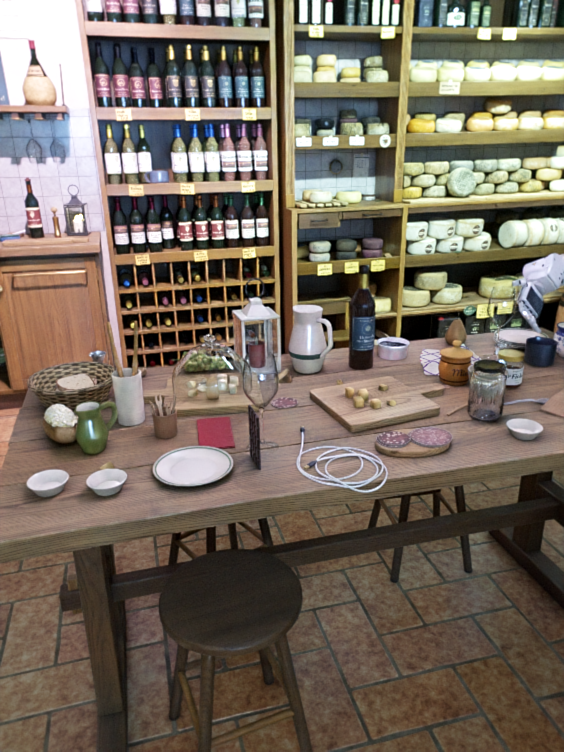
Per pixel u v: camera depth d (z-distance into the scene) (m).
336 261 3.606
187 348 3.691
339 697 1.637
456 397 1.585
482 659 1.751
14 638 1.855
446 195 3.894
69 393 1.472
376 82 3.427
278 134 3.519
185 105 3.377
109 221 3.312
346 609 1.935
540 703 1.619
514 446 1.331
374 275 4.109
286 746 1.511
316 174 3.834
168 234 3.581
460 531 1.824
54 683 1.699
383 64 3.651
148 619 1.912
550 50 3.945
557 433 1.386
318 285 4.099
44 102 3.152
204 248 3.546
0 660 1.782
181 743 1.524
